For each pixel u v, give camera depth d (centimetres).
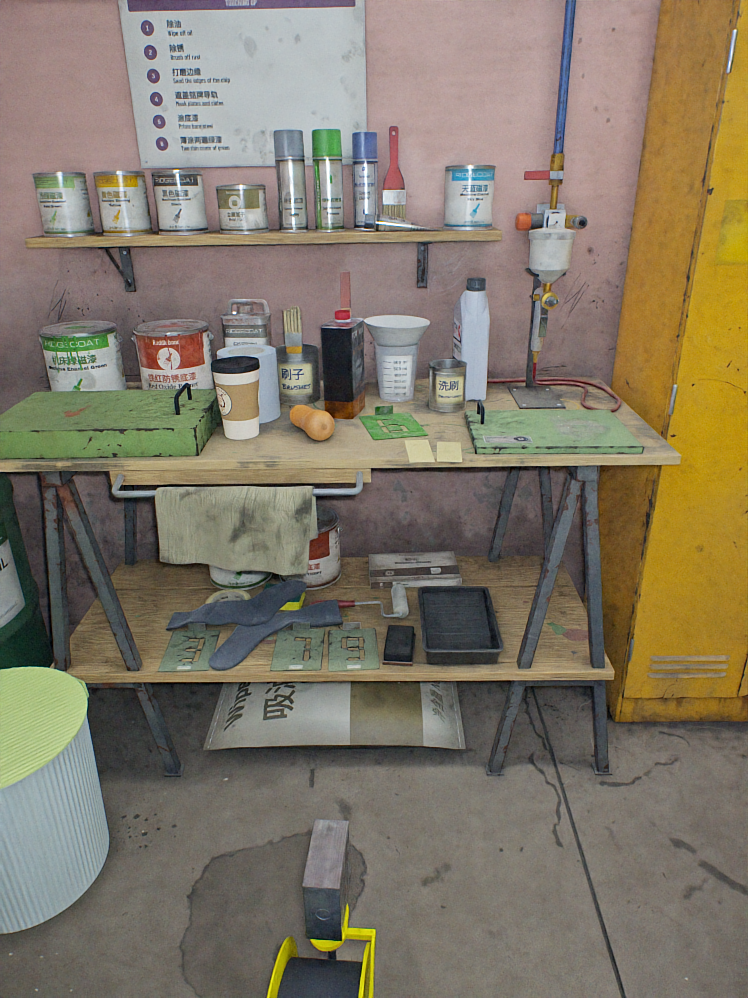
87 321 164.5
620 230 162.9
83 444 128.7
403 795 158.1
